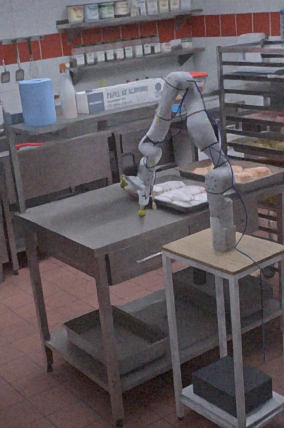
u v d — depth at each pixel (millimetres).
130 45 5642
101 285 2799
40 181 4805
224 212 2616
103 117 3170
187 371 3424
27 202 5583
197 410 2898
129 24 5829
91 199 3386
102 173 5111
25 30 5266
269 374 3327
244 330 3402
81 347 3326
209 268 2567
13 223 4959
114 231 2889
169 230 2929
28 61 5334
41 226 3060
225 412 2818
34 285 3378
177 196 3148
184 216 2993
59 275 4793
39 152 4749
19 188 3232
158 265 2942
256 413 2791
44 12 5331
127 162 6114
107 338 2876
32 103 3000
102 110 3262
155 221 2965
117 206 3231
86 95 3192
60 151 4853
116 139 5150
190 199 3098
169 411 3111
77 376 3477
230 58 5926
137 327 3397
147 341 3342
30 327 4058
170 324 2881
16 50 5201
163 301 3772
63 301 4368
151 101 3422
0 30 5144
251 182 3213
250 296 3460
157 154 2773
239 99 5969
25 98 3005
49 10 5353
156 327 3280
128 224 2961
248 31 5668
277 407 2822
